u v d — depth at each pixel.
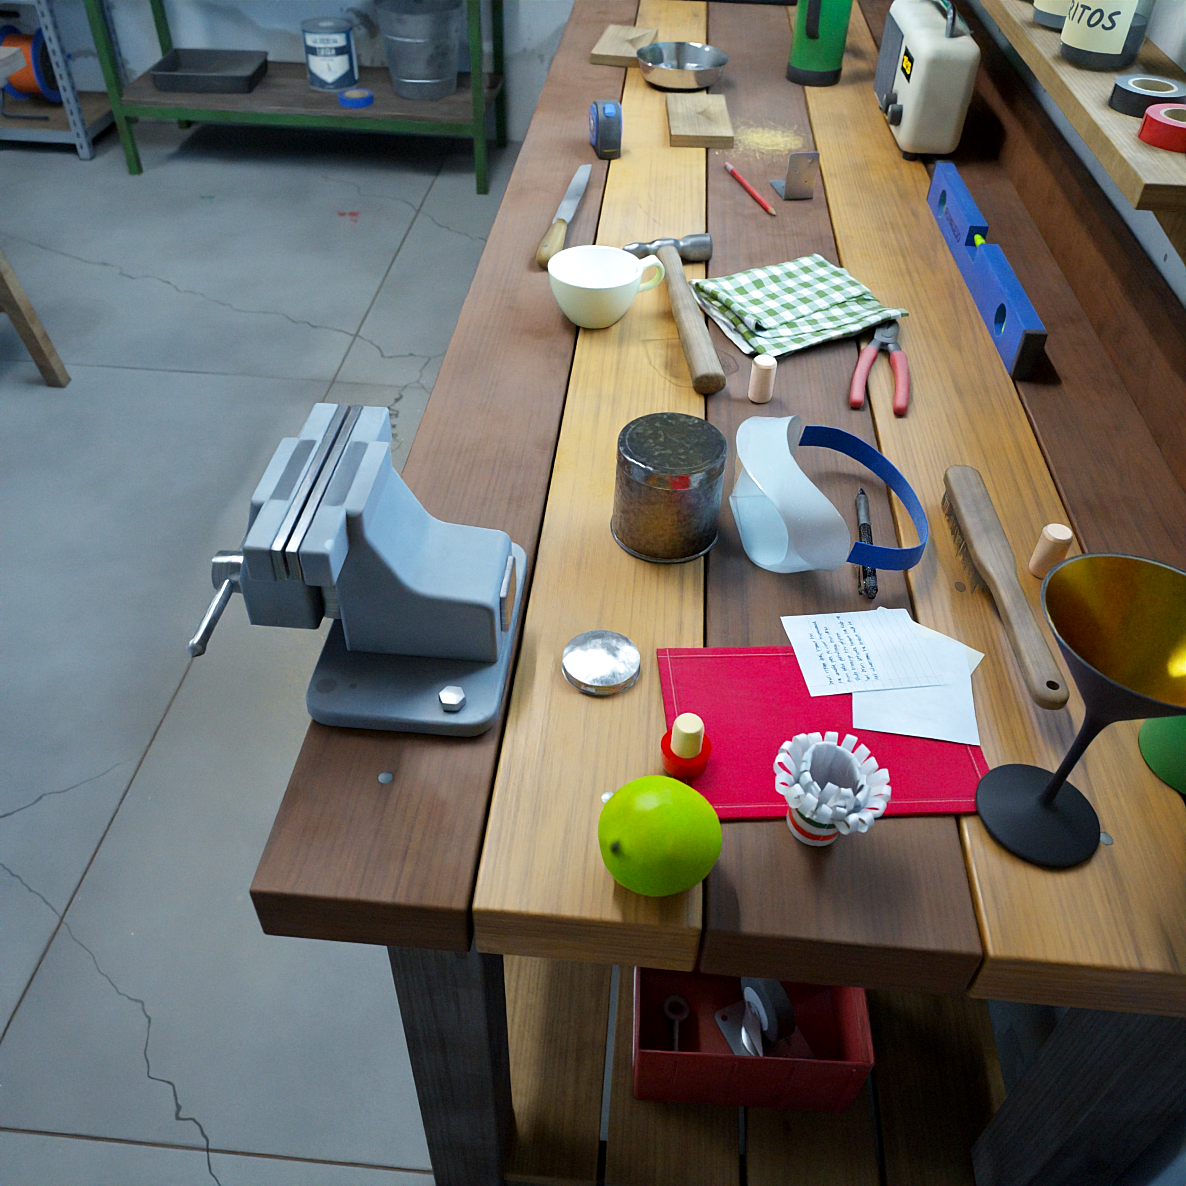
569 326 1.110
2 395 2.583
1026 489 0.915
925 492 0.908
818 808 0.600
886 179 1.435
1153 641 0.585
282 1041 1.424
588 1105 1.119
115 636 1.982
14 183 3.547
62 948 1.515
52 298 2.956
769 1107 1.117
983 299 1.141
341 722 0.694
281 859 0.623
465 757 0.683
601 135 1.440
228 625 2.011
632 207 1.344
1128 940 0.598
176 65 3.673
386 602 0.693
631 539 0.829
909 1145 1.097
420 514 0.729
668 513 0.798
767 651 0.756
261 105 3.443
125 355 2.737
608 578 0.815
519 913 0.602
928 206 1.369
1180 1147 0.890
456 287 3.064
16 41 3.621
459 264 3.175
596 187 1.390
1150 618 0.586
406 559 0.694
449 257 3.209
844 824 0.604
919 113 1.431
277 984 1.483
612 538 0.852
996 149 1.510
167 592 2.075
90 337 2.801
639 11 2.043
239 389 2.629
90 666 1.924
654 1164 1.077
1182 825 0.657
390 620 0.704
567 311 1.089
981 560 0.789
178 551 2.167
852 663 0.747
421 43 3.376
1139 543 0.864
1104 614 0.590
